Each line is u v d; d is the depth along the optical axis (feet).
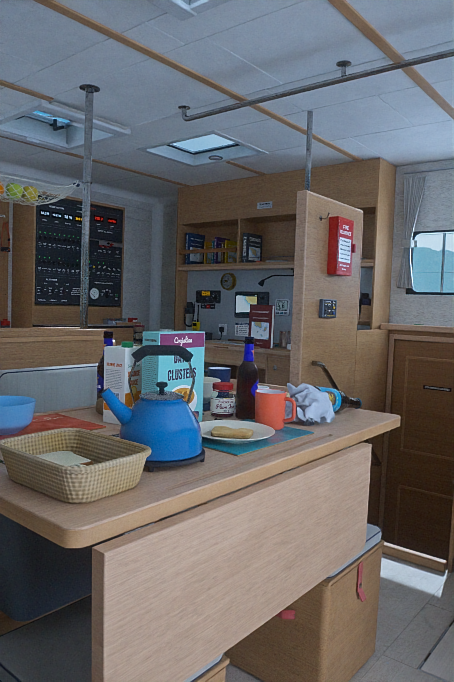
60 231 12.609
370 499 11.141
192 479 3.176
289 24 5.857
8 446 3.075
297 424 4.765
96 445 3.280
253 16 5.718
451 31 5.825
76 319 13.128
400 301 11.565
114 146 10.793
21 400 4.261
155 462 3.268
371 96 7.787
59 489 2.684
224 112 8.687
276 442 4.036
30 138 10.016
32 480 2.830
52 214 12.401
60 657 3.207
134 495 2.856
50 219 12.382
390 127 9.075
